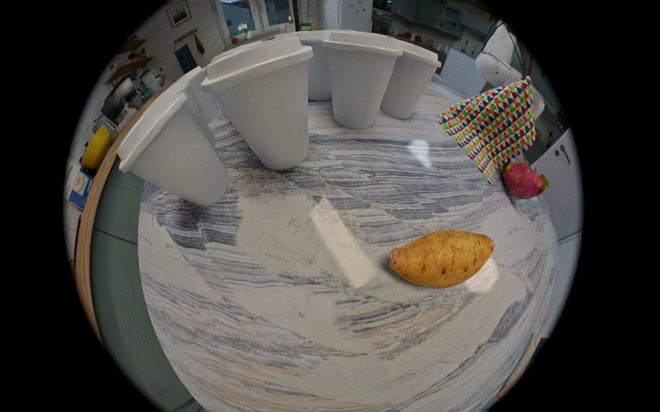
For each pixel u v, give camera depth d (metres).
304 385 0.076
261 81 0.063
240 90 0.064
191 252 0.131
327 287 0.119
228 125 0.217
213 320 0.102
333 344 0.097
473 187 0.152
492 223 0.129
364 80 0.115
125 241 0.149
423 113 0.219
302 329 0.104
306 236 0.137
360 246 0.132
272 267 0.127
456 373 0.053
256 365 0.085
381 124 0.197
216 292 0.115
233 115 0.085
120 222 0.144
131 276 0.131
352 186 0.156
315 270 0.125
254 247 0.134
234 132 0.205
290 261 0.129
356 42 0.077
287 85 0.076
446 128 0.197
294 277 0.123
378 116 0.205
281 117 0.098
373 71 0.103
